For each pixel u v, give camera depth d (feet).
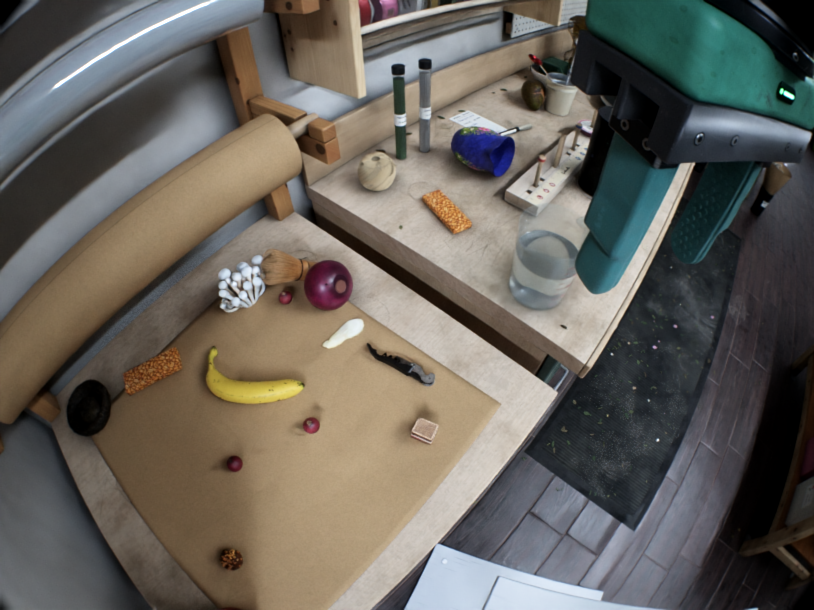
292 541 1.581
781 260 6.264
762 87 0.198
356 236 2.857
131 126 1.627
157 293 2.403
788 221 7.060
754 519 3.605
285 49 1.995
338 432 1.867
